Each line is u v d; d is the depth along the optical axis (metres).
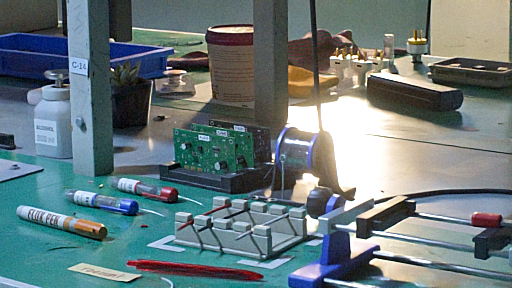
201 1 5.007
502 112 1.999
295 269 1.273
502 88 2.195
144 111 1.928
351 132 1.879
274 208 1.374
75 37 1.611
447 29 4.109
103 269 1.276
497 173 1.634
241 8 4.902
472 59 2.320
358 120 1.953
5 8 2.778
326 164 1.429
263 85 1.954
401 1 4.495
